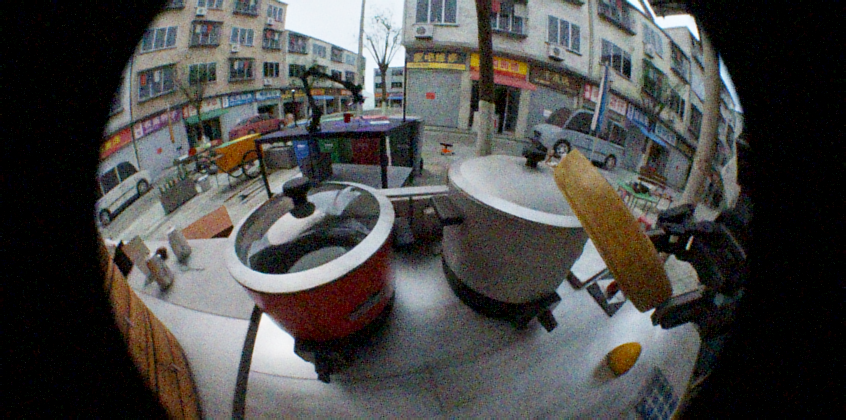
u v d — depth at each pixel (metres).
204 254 0.330
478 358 0.238
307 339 0.187
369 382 0.199
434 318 0.304
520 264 0.225
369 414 0.156
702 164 0.167
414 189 0.438
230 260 0.147
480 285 0.275
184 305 0.181
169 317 0.129
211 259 0.325
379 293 0.222
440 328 0.288
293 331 0.175
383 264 0.225
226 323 0.205
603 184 0.071
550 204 0.207
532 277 0.231
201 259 0.312
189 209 1.750
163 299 0.149
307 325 0.170
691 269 0.918
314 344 0.192
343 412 0.151
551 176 0.255
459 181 0.271
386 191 0.423
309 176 2.059
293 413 0.126
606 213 0.067
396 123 1.821
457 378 0.211
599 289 0.323
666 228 0.077
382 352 0.244
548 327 0.243
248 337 0.209
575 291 0.335
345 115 1.963
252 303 0.267
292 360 0.199
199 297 0.220
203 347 0.138
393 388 0.195
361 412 0.156
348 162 3.163
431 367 0.227
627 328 0.218
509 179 0.244
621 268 0.059
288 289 0.138
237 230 0.191
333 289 0.164
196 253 0.322
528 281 0.235
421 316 0.307
